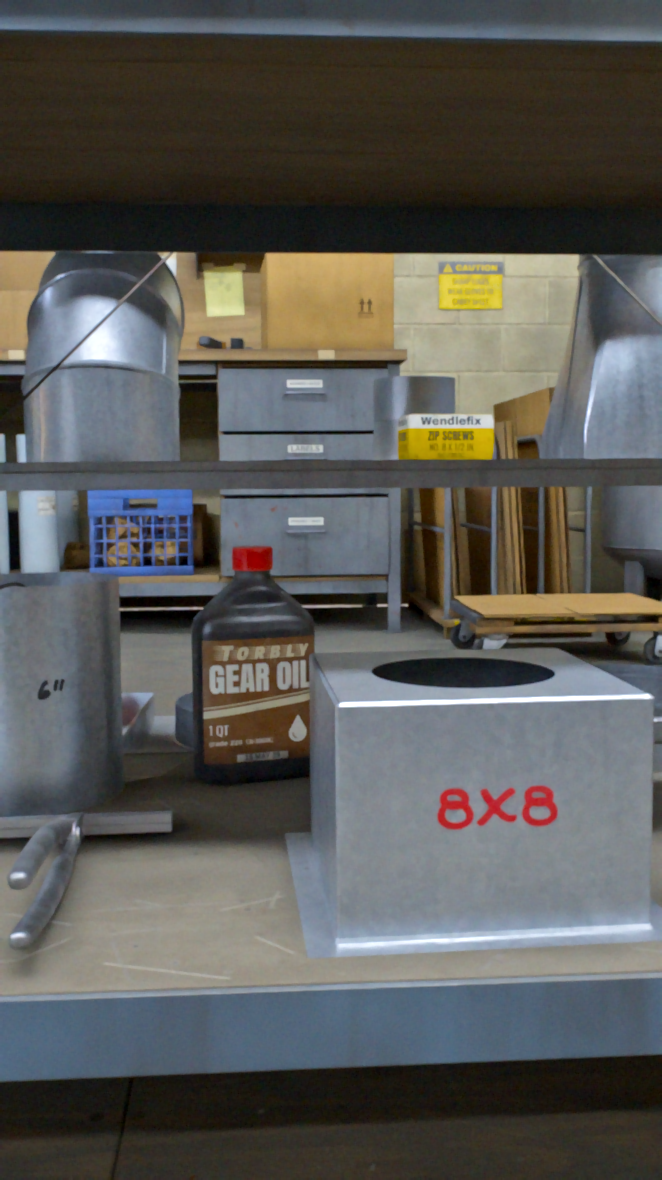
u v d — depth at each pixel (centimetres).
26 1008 62.9
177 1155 82.9
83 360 139.9
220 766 106.1
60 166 101.1
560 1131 85.6
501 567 355.7
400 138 93.5
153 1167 81.5
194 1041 63.8
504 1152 83.0
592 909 71.7
